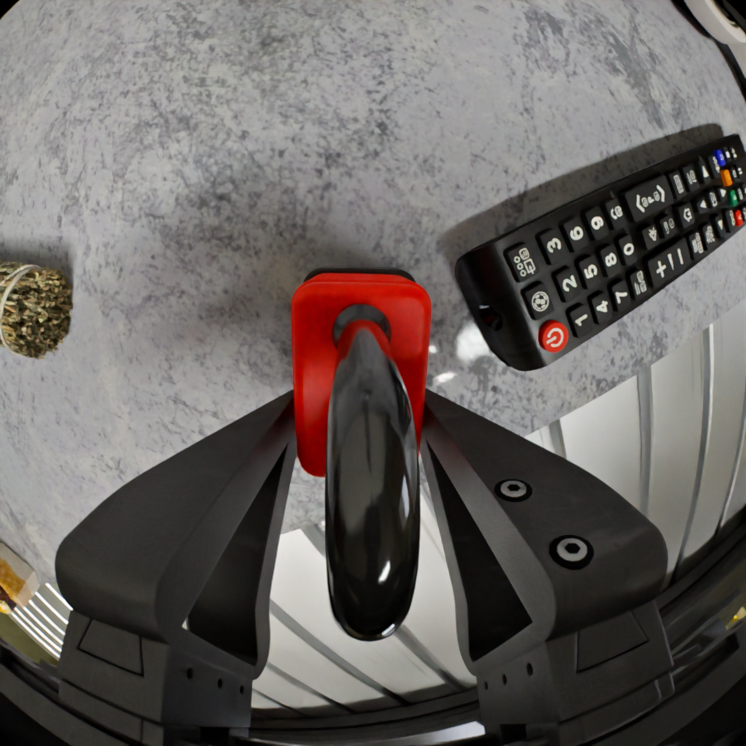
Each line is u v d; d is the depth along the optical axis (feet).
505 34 0.282
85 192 0.320
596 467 0.502
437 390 0.434
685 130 0.313
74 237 0.338
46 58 0.210
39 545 0.525
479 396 0.440
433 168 0.349
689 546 0.649
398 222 0.368
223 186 0.342
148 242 0.354
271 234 0.365
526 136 0.335
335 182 0.350
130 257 0.358
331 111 0.321
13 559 0.525
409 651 0.654
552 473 0.174
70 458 0.445
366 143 0.336
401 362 0.244
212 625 0.199
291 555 0.523
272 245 0.369
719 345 0.446
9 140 0.256
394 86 0.313
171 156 0.322
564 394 0.446
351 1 0.263
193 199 0.343
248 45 0.279
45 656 3.346
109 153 0.307
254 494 0.217
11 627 2.986
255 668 0.185
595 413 0.468
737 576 0.562
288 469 0.296
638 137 0.327
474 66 0.303
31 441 0.432
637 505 0.548
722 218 0.301
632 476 0.519
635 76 0.289
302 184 0.348
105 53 0.243
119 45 0.243
